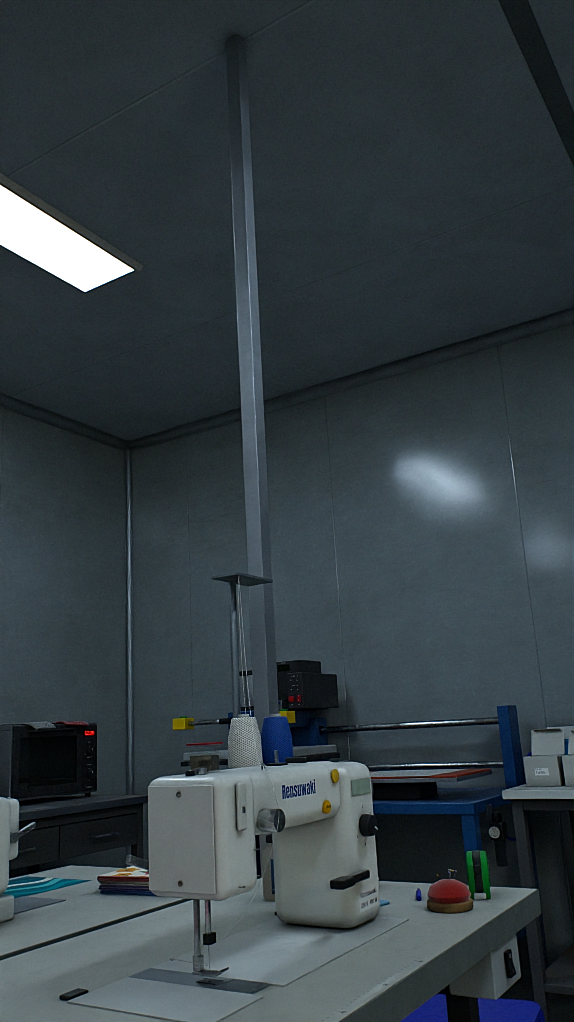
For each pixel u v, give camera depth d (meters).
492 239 3.212
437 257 3.315
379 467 4.230
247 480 1.909
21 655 4.231
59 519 4.622
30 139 2.548
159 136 2.565
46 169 2.685
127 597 4.974
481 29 2.234
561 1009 3.020
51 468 4.639
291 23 2.182
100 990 0.955
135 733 4.769
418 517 4.061
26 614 4.306
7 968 1.080
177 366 4.161
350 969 0.991
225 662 4.521
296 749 3.441
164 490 4.998
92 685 4.611
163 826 0.997
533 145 2.698
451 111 2.528
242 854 0.980
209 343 3.936
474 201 2.971
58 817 3.265
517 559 3.757
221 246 3.160
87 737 3.800
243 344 1.992
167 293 3.473
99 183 2.766
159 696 4.725
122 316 3.641
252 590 1.844
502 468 3.875
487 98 2.483
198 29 2.185
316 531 4.363
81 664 4.569
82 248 3.093
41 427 4.630
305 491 4.447
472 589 3.845
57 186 2.769
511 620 3.720
